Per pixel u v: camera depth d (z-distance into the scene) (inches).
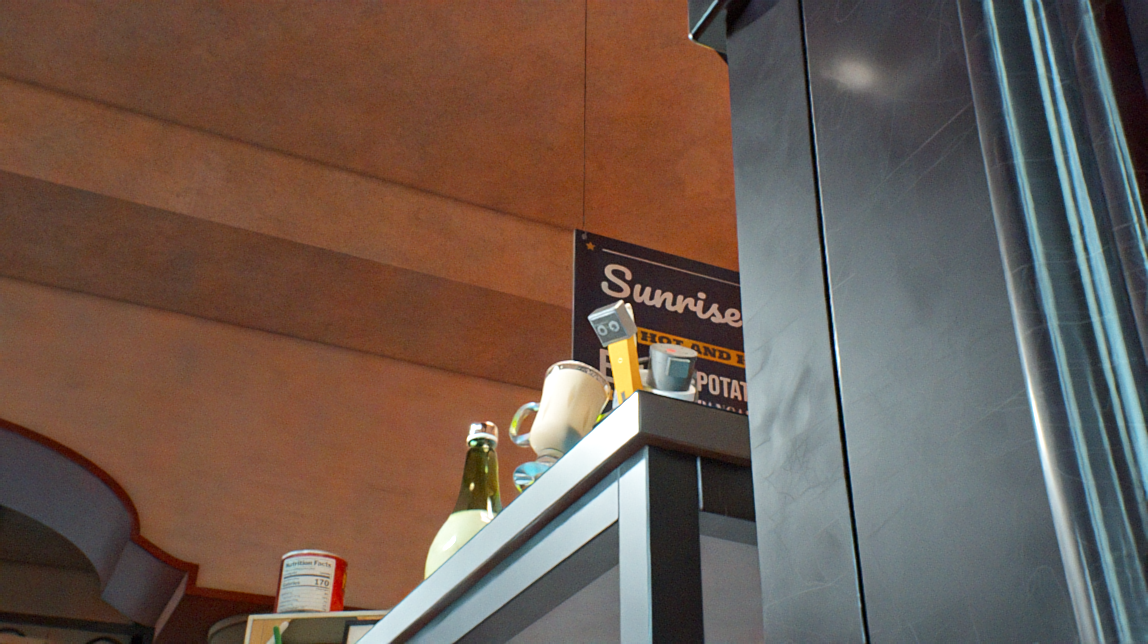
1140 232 11.33
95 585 334.97
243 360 248.82
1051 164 12.53
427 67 213.53
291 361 252.79
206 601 226.64
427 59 211.89
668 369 59.57
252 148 231.71
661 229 252.21
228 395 244.28
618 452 31.42
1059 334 11.62
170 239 226.58
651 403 31.04
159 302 244.69
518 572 36.49
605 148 230.81
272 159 232.34
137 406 236.39
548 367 264.29
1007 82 13.09
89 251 230.33
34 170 212.89
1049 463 11.22
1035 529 12.11
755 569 38.13
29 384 230.72
